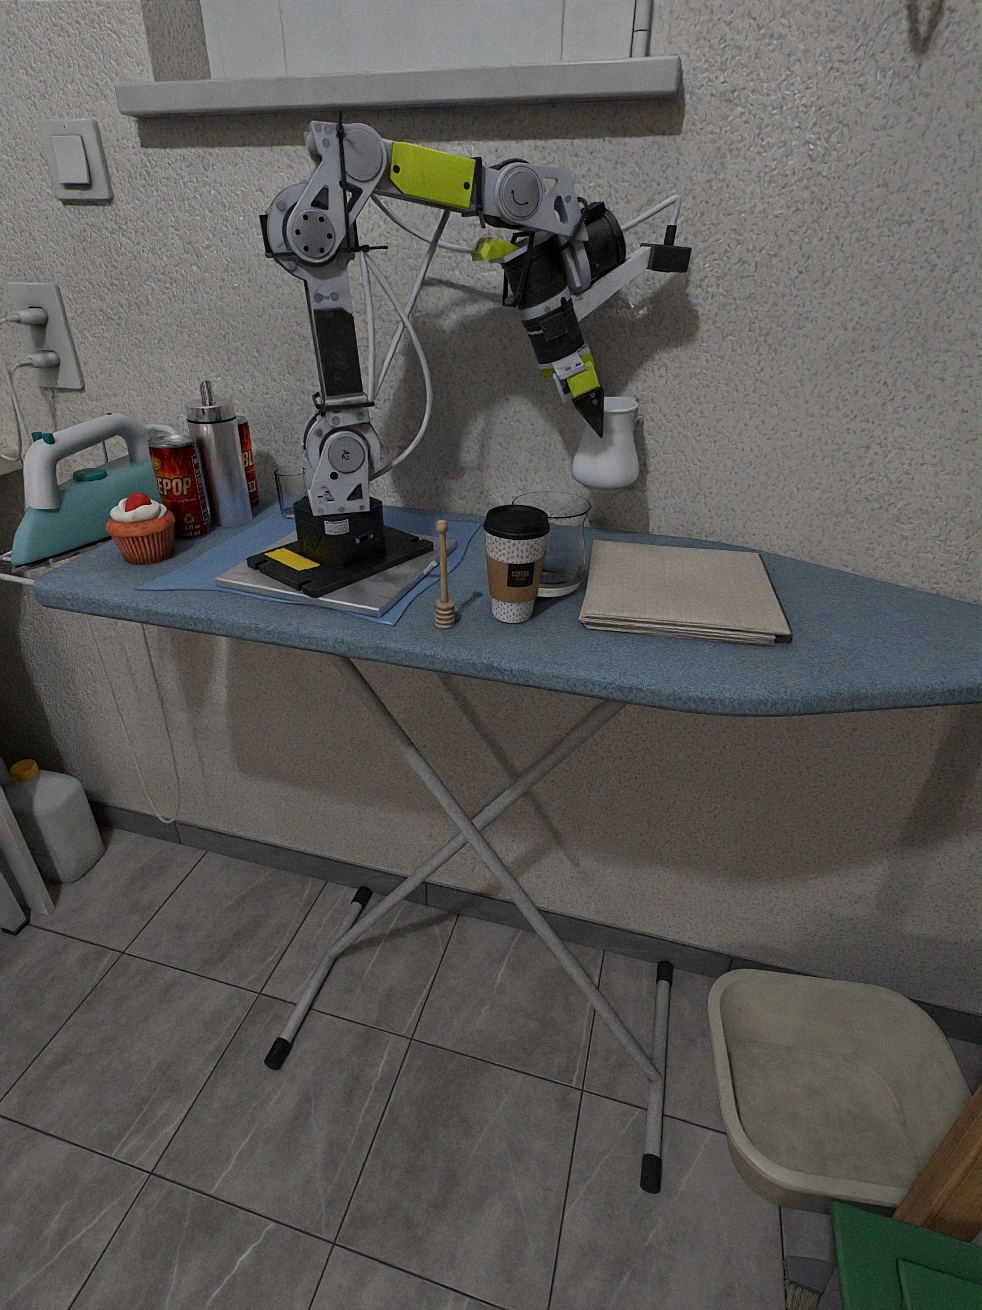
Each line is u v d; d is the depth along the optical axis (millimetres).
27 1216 1009
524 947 1395
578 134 768
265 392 1021
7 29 880
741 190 752
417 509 1009
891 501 858
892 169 710
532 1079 1177
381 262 889
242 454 967
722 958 1306
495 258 695
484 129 790
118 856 1591
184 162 898
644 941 1342
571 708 1140
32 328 1068
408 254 876
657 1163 1049
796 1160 1074
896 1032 1152
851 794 1072
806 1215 1017
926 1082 1089
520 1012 1278
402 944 1399
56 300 1034
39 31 871
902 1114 1128
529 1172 1060
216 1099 1146
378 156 612
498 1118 1125
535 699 1151
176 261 964
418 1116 1126
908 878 1117
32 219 993
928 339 769
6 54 895
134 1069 1187
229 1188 1040
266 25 888
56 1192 1035
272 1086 1164
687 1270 962
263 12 882
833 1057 1209
